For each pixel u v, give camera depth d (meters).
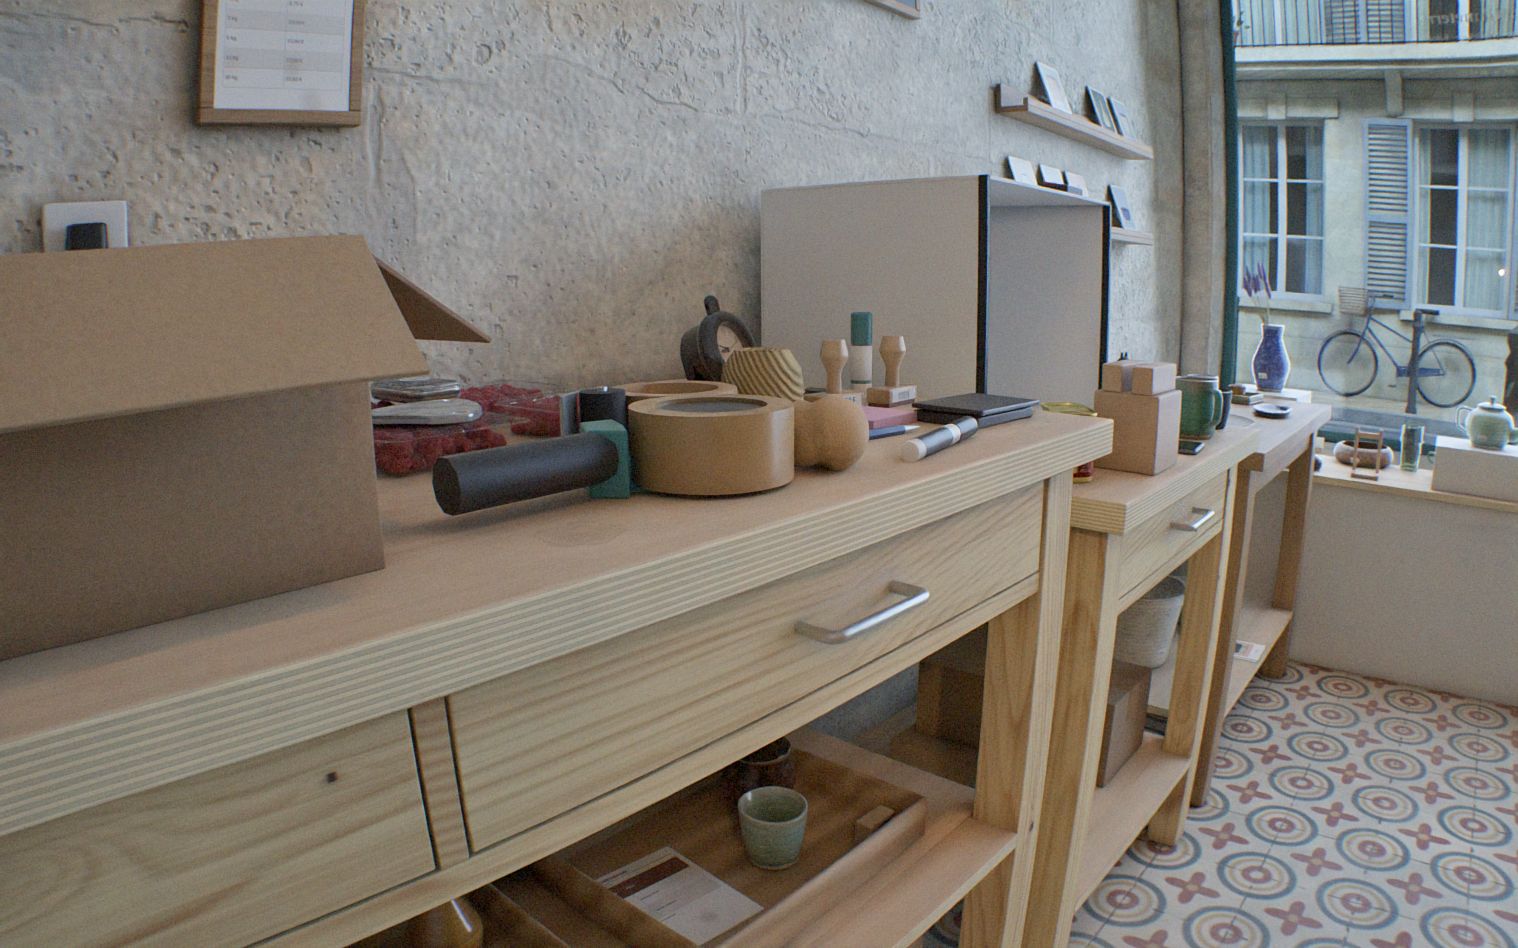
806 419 0.656
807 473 0.664
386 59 0.886
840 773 1.030
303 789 0.366
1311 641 2.375
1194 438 1.377
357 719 0.351
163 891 0.315
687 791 1.043
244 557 0.384
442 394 0.798
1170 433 1.151
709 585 0.500
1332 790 1.728
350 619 0.373
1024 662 0.931
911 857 0.930
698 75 1.221
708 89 1.238
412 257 0.955
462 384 1.027
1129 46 2.381
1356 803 1.664
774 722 0.614
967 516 0.775
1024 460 0.768
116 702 0.277
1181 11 2.701
